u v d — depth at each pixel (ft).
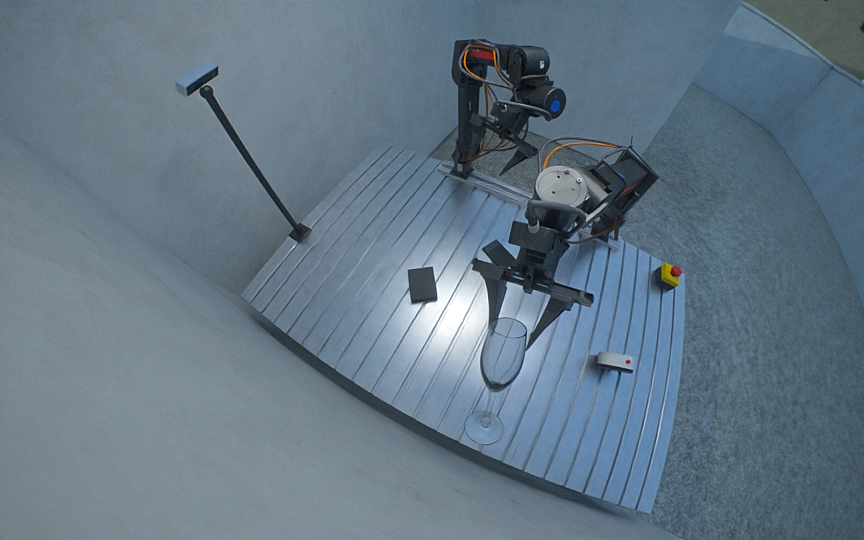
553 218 0.934
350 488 0.638
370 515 0.547
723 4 2.634
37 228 0.373
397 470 0.992
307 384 1.552
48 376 0.187
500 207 2.938
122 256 0.896
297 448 0.689
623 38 4.367
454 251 2.589
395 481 0.863
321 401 1.387
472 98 2.144
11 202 0.295
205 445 0.405
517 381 2.014
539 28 5.128
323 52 2.578
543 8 4.666
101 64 0.813
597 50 4.912
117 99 1.031
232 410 0.629
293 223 2.412
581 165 7.253
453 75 2.009
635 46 4.364
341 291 2.323
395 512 0.626
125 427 0.267
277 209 3.228
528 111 1.550
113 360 0.369
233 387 0.775
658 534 1.282
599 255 2.647
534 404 1.925
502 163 6.997
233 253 2.805
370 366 2.022
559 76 5.962
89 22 0.603
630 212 6.445
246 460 0.464
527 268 1.029
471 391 1.968
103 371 0.317
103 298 0.507
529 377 2.032
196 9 1.176
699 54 3.670
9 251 0.226
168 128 1.514
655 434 1.766
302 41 2.245
